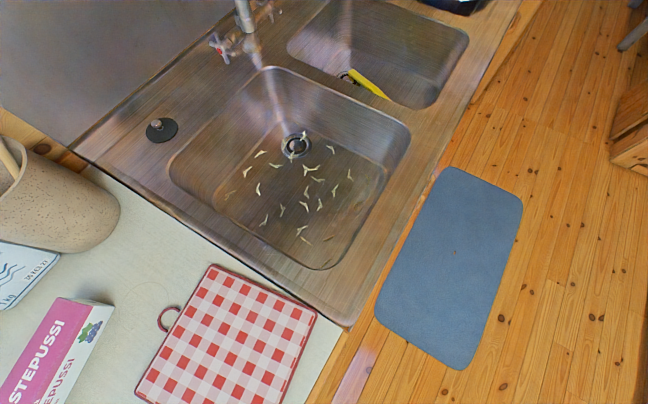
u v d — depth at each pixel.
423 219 1.421
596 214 1.445
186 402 0.351
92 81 0.456
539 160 1.580
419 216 1.428
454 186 1.501
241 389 0.356
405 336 1.198
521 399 1.112
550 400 1.112
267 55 0.631
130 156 0.517
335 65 0.847
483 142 1.629
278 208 0.651
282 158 0.708
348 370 1.150
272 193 0.667
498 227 1.406
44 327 0.351
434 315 1.233
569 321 1.232
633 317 1.241
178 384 0.358
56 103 0.428
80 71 0.435
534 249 1.366
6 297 0.392
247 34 0.595
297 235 0.624
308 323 0.390
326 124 0.692
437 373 1.148
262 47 0.637
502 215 1.433
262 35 0.659
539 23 2.081
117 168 0.506
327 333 0.396
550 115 1.716
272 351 0.374
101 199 0.430
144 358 0.381
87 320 0.366
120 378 0.372
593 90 1.805
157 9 0.489
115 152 0.520
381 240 0.453
